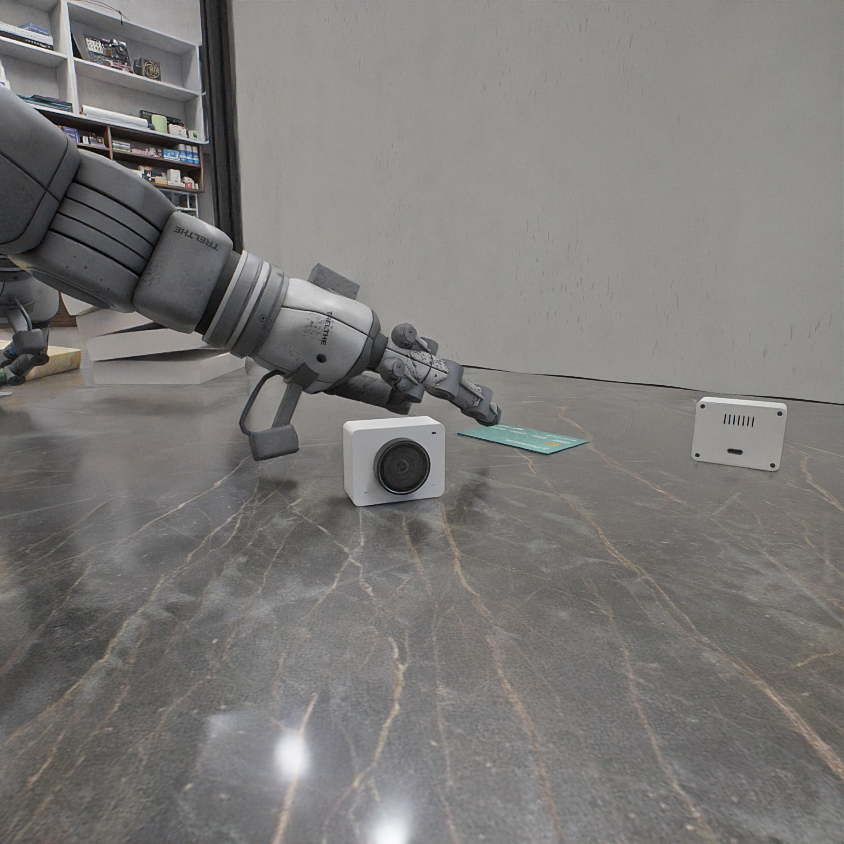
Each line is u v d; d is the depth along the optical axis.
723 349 0.649
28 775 0.124
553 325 0.800
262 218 1.212
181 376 0.697
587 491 0.312
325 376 0.337
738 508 0.288
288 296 0.324
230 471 0.344
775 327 0.622
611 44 0.690
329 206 1.060
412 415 0.517
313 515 0.274
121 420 0.487
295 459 0.371
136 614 0.187
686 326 0.686
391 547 0.239
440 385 0.346
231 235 1.250
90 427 0.460
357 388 0.379
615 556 0.232
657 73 0.664
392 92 0.924
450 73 0.856
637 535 0.253
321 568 0.220
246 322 0.315
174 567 0.220
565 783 0.122
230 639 0.174
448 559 0.229
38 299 0.522
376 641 0.173
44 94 4.183
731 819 0.114
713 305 0.652
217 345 0.326
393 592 0.202
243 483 0.322
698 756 0.130
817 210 0.585
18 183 0.242
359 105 0.988
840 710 0.145
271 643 0.172
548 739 0.135
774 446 0.348
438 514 0.277
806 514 0.280
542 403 0.582
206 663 0.162
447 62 0.856
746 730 0.138
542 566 0.223
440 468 0.298
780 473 0.347
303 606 0.193
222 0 1.154
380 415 0.516
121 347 0.680
